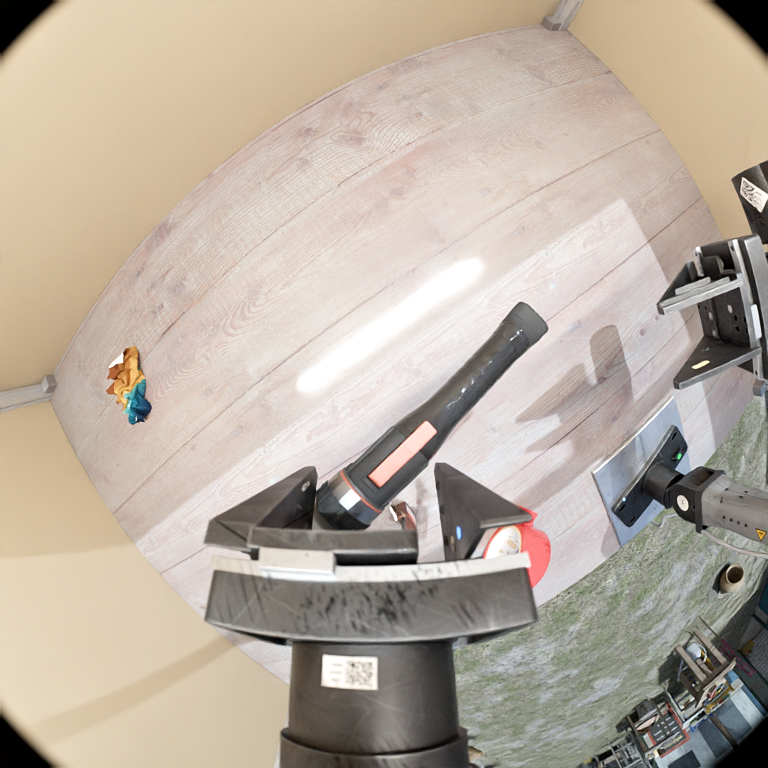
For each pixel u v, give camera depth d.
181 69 0.178
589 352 0.403
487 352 0.194
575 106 0.340
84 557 0.351
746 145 0.174
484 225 0.384
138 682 0.268
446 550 0.149
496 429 0.423
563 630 1.416
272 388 0.422
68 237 0.256
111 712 0.179
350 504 0.171
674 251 0.371
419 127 0.363
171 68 0.168
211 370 0.421
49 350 0.379
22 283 0.230
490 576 0.080
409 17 0.248
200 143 0.307
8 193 0.125
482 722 1.623
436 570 0.084
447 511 0.149
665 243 0.370
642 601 1.393
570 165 0.362
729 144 0.208
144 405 0.428
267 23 0.179
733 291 0.120
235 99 0.272
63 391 0.437
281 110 0.343
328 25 0.220
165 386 0.427
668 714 1.609
